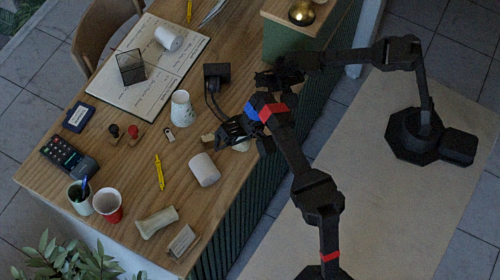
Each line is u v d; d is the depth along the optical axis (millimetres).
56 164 1696
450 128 1794
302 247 1657
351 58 1558
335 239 1324
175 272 1566
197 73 1890
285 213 1708
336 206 1267
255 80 1741
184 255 1570
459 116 1880
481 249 2377
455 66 2850
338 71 2564
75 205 1578
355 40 2595
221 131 1490
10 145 2601
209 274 1892
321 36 1826
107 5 2049
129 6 2147
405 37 1510
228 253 2042
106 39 2108
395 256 1644
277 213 2457
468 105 1902
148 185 1693
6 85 2765
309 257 1642
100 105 1827
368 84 1937
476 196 2499
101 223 1633
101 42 2081
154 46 1930
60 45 2888
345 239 1670
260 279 1610
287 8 1705
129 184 1694
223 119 1806
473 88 2786
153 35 1953
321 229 1291
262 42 1956
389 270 1623
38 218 2428
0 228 2400
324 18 1688
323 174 1330
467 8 3048
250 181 1859
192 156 1742
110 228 1626
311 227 1687
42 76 2792
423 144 1754
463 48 2909
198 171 1655
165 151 1749
